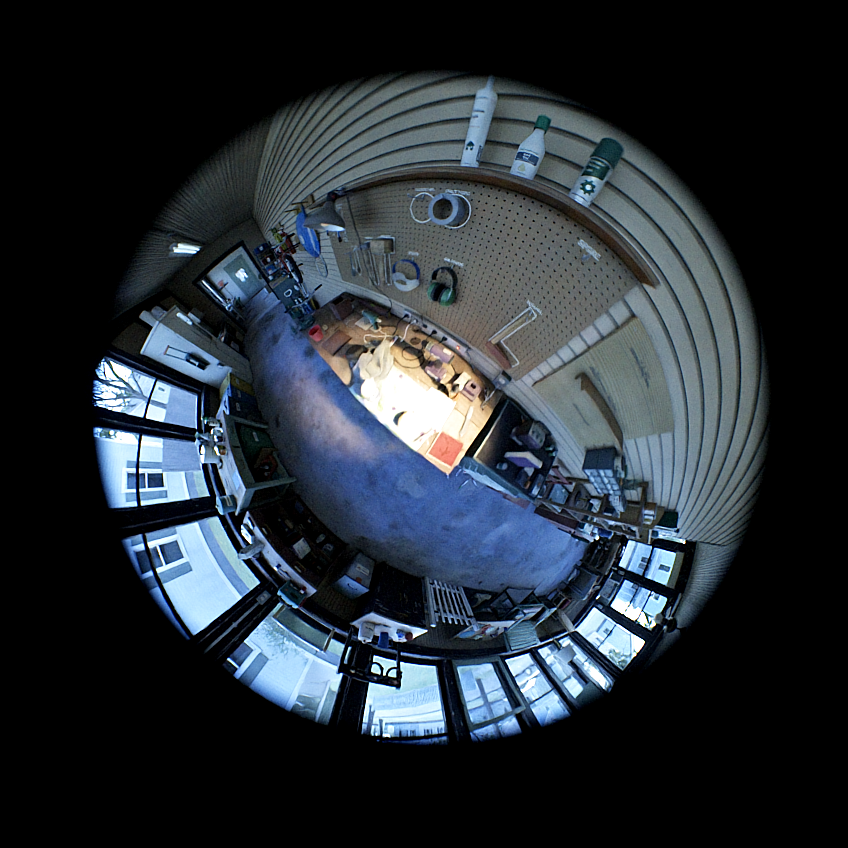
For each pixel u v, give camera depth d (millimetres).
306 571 384
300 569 361
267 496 838
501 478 704
